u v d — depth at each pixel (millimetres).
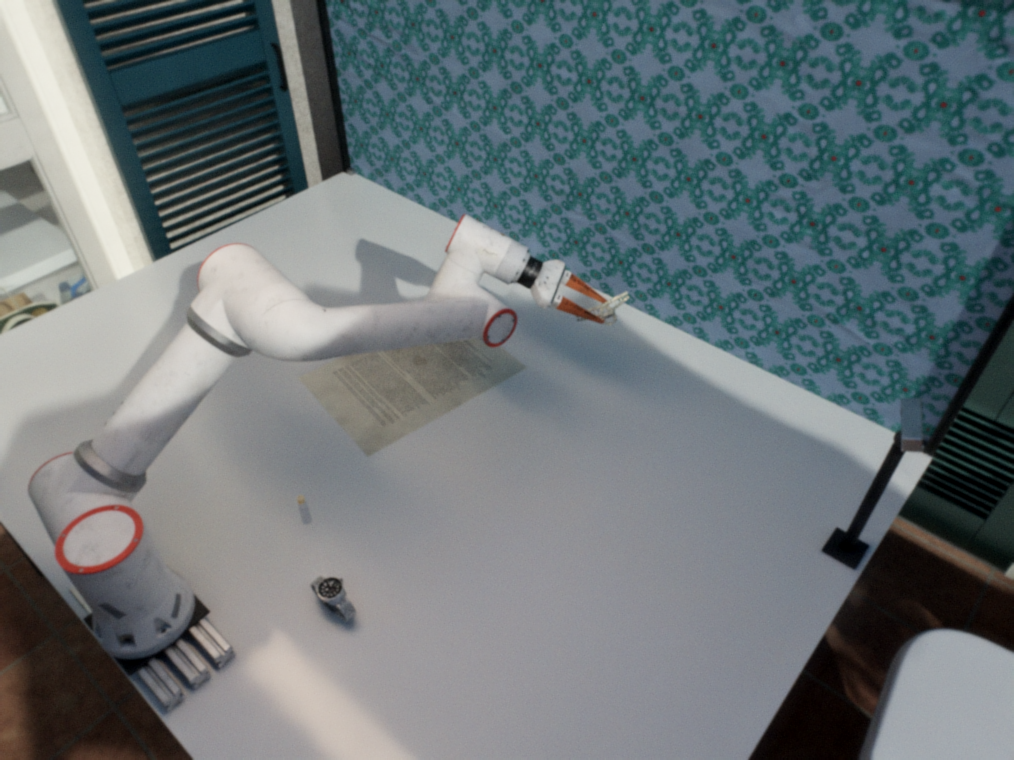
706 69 1425
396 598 1294
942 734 1406
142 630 1161
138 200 2088
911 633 2019
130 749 1822
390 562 1345
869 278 1424
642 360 1729
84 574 1052
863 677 1933
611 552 1357
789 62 1318
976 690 1465
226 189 2269
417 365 1723
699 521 1404
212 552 1365
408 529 1396
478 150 1949
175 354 1167
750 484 1466
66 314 1869
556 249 1946
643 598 1290
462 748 1115
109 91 1903
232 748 1119
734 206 1535
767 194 1473
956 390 1426
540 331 1807
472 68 1817
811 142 1364
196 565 1345
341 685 1185
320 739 1127
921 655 1516
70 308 1886
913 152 1261
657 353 1746
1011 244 1236
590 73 1601
